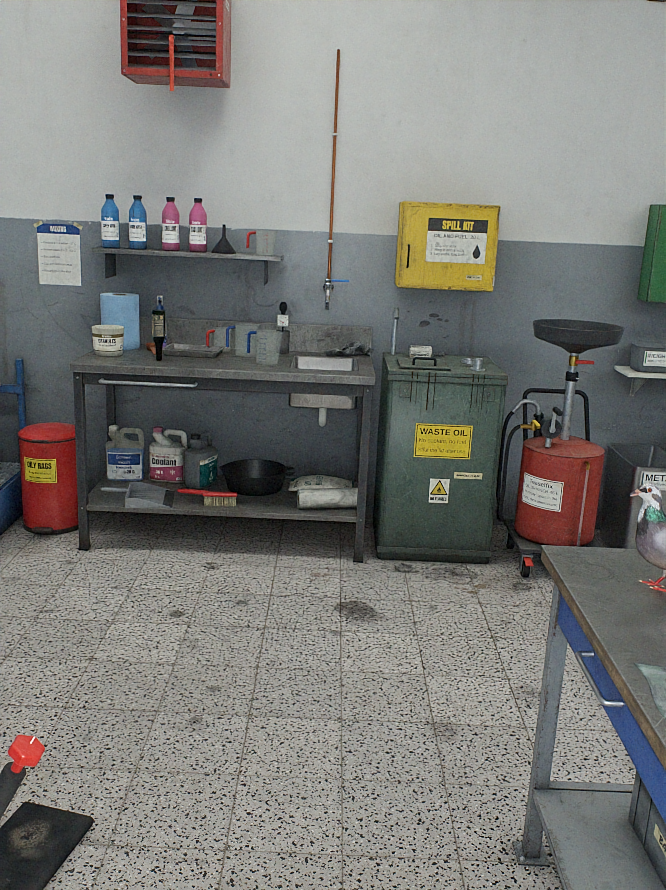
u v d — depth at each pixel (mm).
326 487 4204
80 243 4186
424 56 3953
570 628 1880
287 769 2479
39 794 2327
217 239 4177
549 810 2036
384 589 3706
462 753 2590
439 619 3451
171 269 4216
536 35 3927
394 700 2858
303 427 4423
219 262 4205
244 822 2256
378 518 4032
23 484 4123
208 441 4303
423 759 2553
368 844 2197
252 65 3969
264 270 4018
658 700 1374
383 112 4018
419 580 3814
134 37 3801
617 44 3934
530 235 4161
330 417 4408
